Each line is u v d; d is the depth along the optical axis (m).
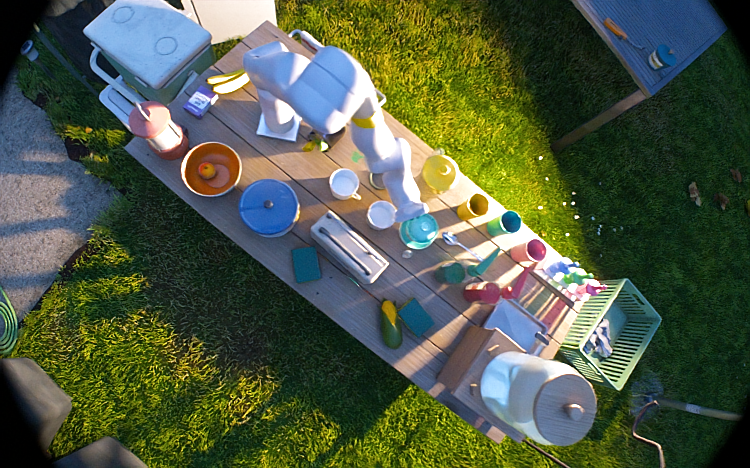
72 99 1.709
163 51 1.143
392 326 0.998
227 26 1.812
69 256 1.579
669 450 2.009
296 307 1.754
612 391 1.998
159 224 1.656
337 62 0.450
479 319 1.114
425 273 1.108
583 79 2.354
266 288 1.743
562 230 2.115
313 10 2.072
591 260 2.089
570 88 2.331
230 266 1.725
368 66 2.069
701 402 2.099
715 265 2.300
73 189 1.634
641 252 2.212
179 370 1.599
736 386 2.195
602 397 1.941
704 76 2.669
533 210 2.105
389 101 2.034
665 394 2.040
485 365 0.928
